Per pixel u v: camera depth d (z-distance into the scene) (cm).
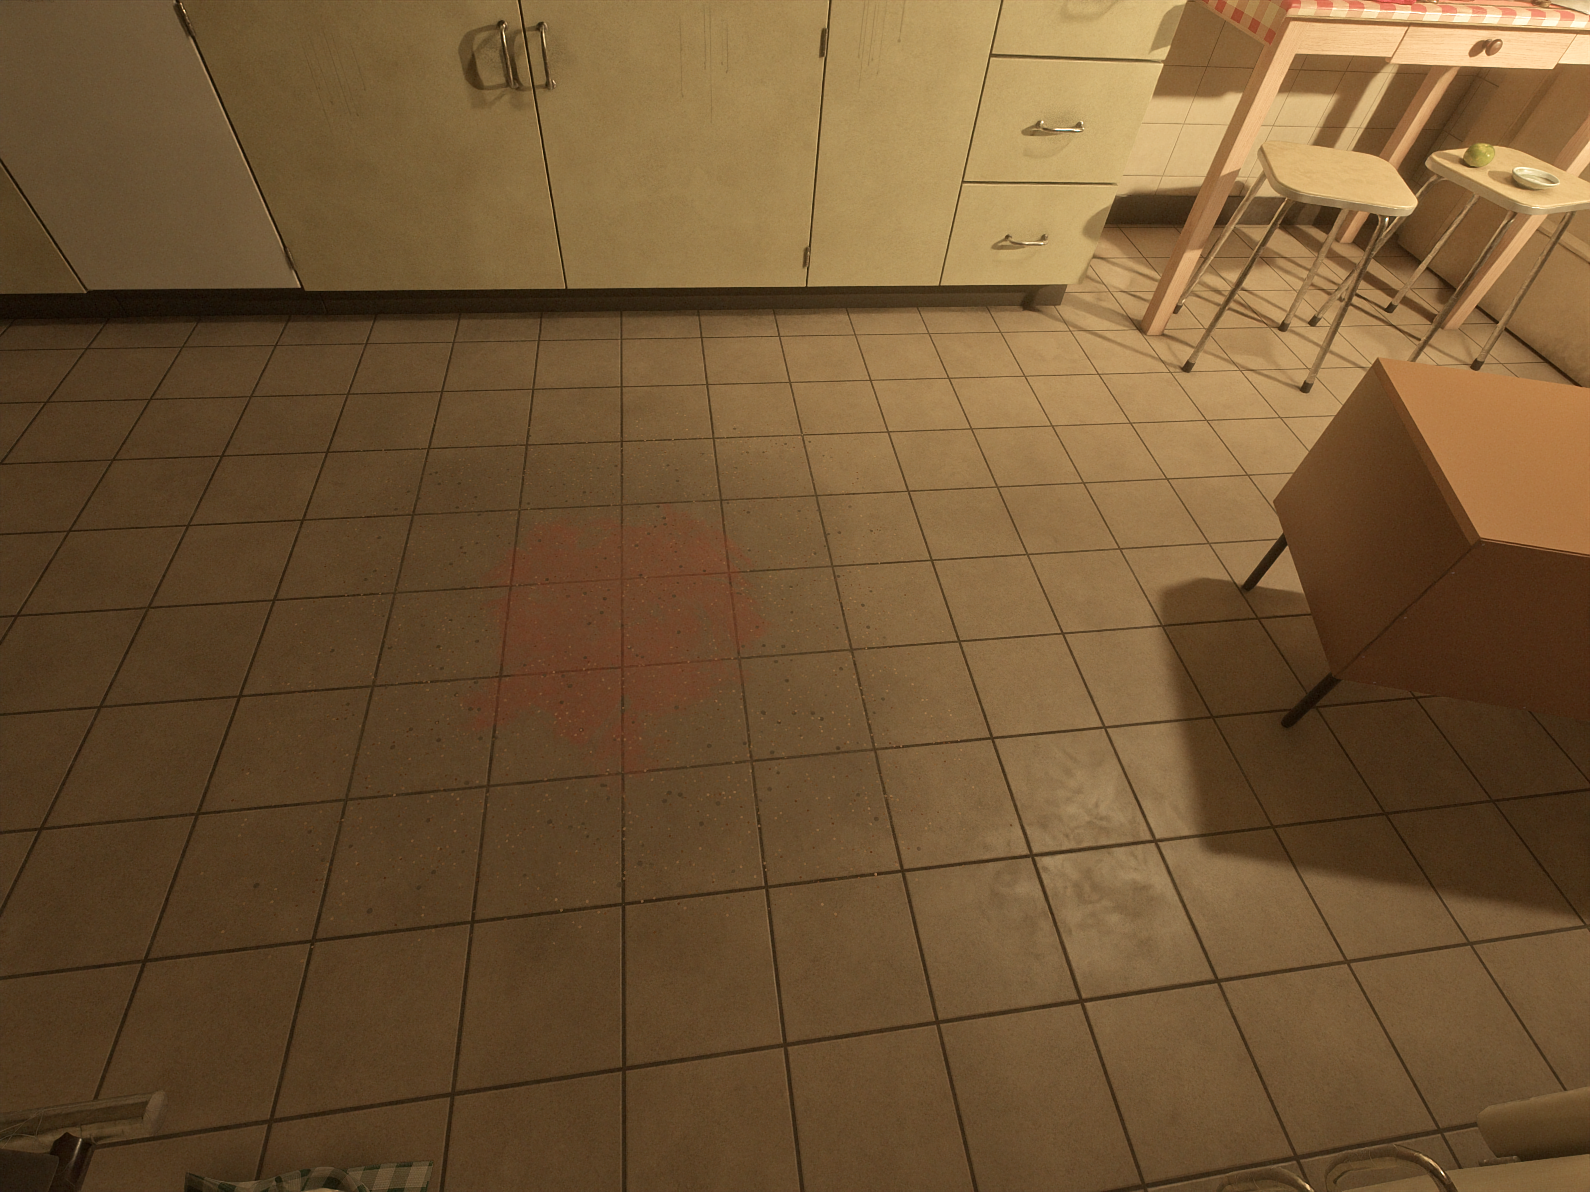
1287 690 140.6
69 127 151.8
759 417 180.5
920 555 155.9
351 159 162.8
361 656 131.9
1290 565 161.2
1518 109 222.8
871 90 166.7
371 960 102.3
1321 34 163.6
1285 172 176.0
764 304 209.3
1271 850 120.7
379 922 105.3
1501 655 109.5
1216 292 233.6
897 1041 100.4
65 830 110.2
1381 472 115.8
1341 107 240.7
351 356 184.7
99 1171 86.8
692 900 110.0
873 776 124.2
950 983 105.3
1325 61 229.8
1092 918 112.2
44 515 147.0
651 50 155.6
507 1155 90.2
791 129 170.3
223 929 103.4
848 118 170.2
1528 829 126.1
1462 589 101.9
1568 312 213.8
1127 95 174.7
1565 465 106.4
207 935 102.9
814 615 144.2
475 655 133.6
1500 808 128.2
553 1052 97.1
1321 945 111.9
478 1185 88.3
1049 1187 91.8
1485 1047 104.8
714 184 176.8
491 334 194.4
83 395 169.4
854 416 183.2
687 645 138.0
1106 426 187.4
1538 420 112.9
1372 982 109.1
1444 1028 105.9
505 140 164.1
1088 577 155.1
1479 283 217.5
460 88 156.0
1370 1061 102.7
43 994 97.3
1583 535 97.3
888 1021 101.8
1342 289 215.5
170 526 147.4
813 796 121.3
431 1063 95.4
